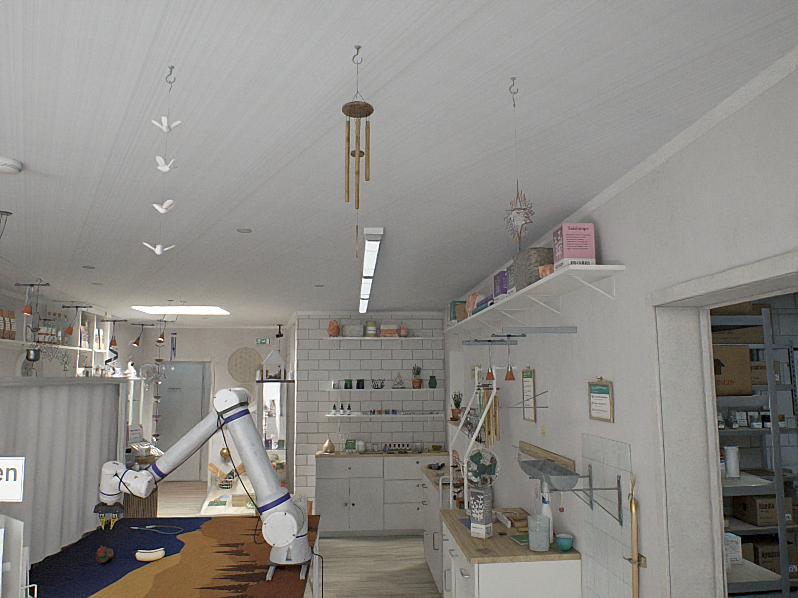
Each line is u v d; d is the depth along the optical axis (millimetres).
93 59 1434
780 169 1479
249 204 2676
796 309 5290
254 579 2530
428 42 1383
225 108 1716
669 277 2020
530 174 2301
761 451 5070
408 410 6945
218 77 1536
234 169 2223
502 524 3341
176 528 3391
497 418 3960
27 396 2660
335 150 2047
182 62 1458
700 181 1835
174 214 2826
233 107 1710
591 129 1878
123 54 1415
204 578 2537
